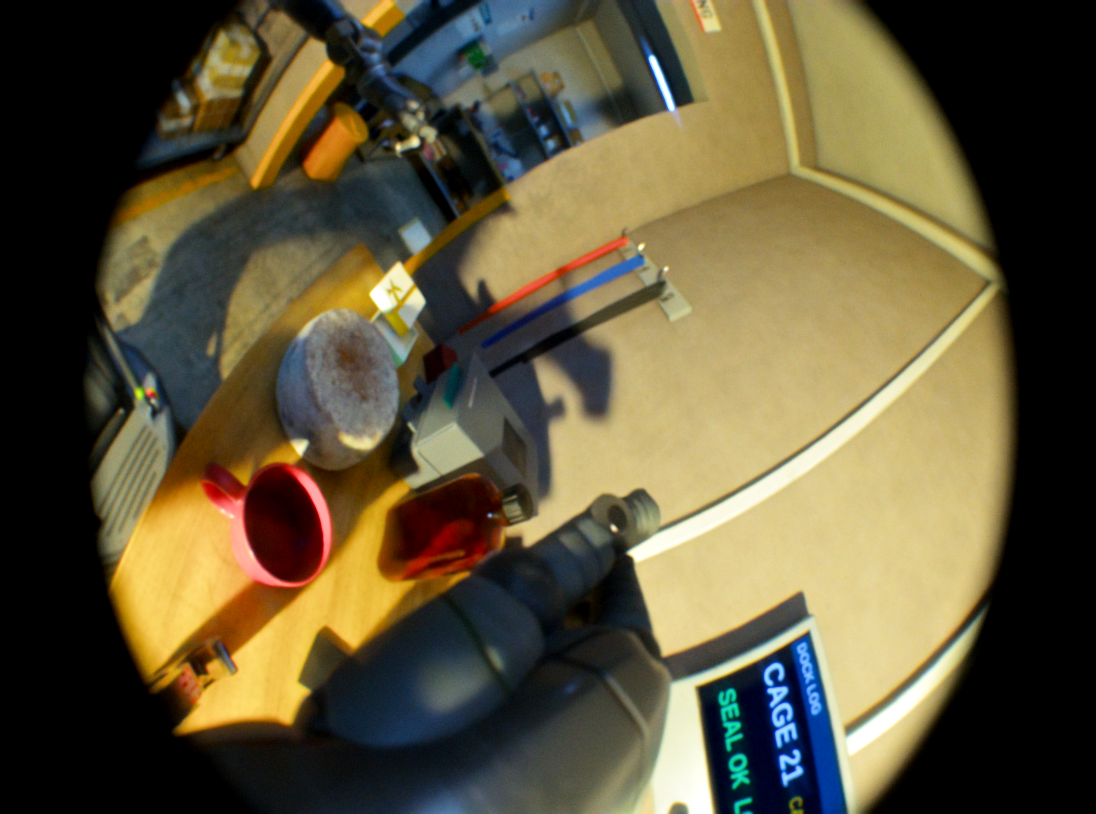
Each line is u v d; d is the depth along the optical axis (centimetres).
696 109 81.1
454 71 195.0
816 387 40.6
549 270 130.9
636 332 77.3
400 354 43.8
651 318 77.6
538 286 115.7
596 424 65.9
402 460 35.4
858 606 18.7
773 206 81.0
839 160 66.4
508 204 110.4
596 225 118.5
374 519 31.3
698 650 30.4
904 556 16.3
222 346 59.1
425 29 106.1
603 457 59.9
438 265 123.7
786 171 90.9
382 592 27.7
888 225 41.8
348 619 21.7
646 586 40.6
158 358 30.8
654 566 41.9
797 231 66.2
